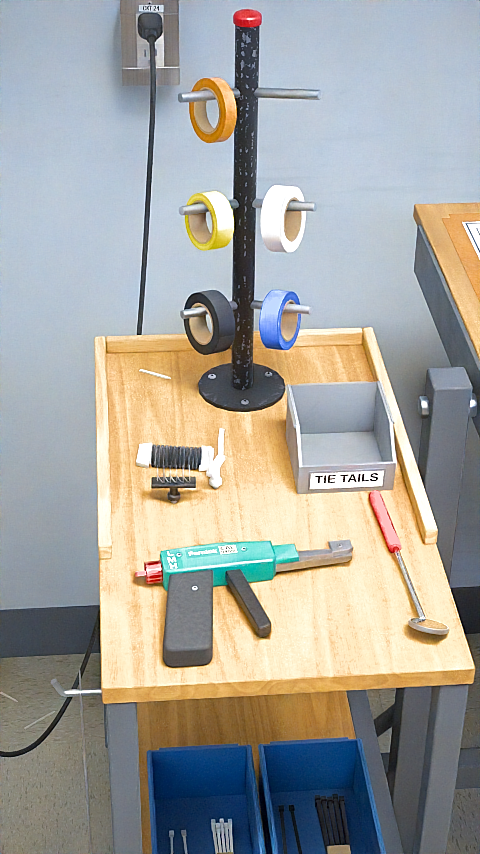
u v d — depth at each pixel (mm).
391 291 2143
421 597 1275
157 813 1574
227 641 1227
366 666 1204
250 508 1377
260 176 2025
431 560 1317
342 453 1445
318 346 1618
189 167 2008
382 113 1990
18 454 2242
